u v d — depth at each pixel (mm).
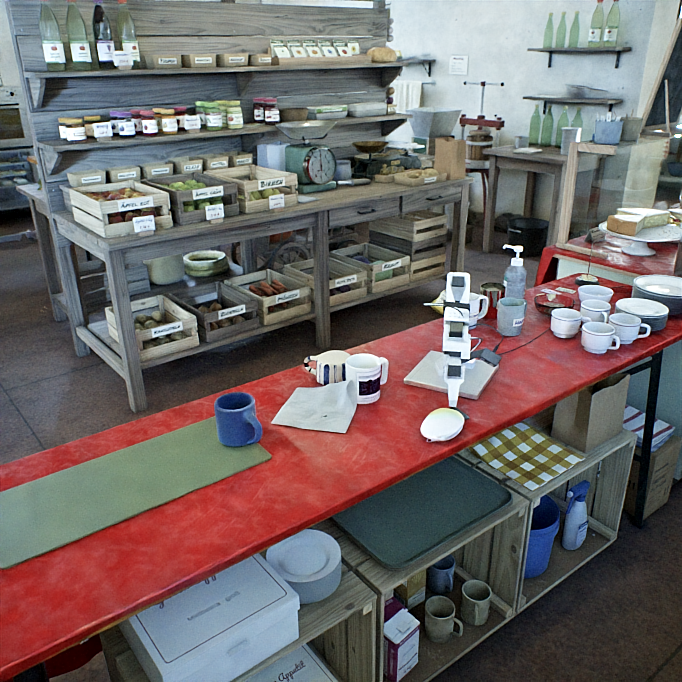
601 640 1784
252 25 3493
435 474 1732
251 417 1289
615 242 2527
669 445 2174
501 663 1722
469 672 1698
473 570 1894
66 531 1095
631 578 1991
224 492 1193
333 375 1545
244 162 3482
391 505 1616
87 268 3920
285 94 3750
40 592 977
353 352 1741
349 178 3718
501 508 1581
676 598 1917
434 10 5688
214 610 1196
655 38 4425
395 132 6470
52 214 3133
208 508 1152
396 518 1571
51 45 2806
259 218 2997
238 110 3366
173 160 3319
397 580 1409
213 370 3333
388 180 3721
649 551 2097
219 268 4187
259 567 1295
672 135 2475
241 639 1164
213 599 1221
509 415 1431
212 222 2872
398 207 3591
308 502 1164
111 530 1102
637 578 1991
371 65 3824
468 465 1795
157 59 3089
